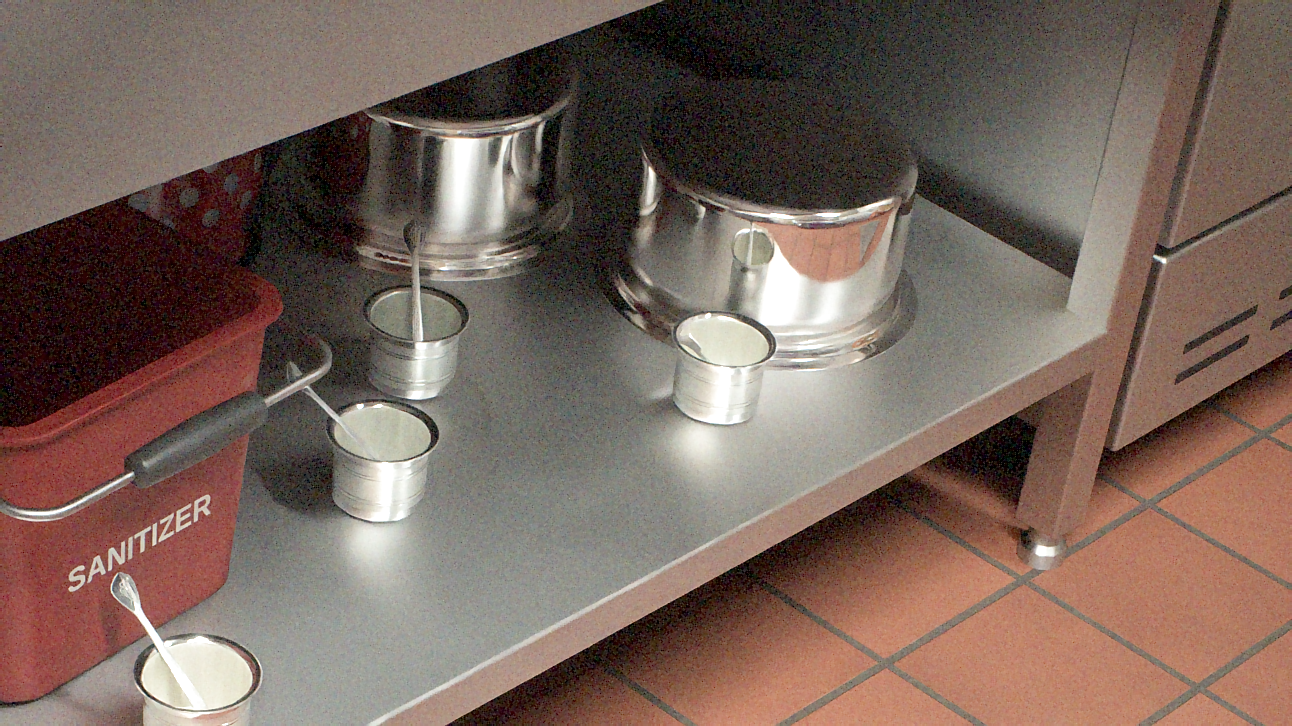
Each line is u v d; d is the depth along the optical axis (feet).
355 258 6.242
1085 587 6.813
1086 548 6.934
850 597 6.668
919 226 6.660
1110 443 6.795
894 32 6.745
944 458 7.150
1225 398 7.524
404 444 5.619
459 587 5.421
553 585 5.462
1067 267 6.676
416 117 6.067
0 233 3.790
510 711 6.208
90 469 4.787
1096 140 6.480
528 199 6.252
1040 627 6.672
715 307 6.104
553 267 6.325
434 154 6.096
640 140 6.134
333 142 6.168
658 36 7.254
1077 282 6.414
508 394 5.929
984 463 7.155
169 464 4.719
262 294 4.992
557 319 6.168
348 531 5.510
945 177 6.813
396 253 6.236
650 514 5.674
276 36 3.978
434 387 5.858
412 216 6.185
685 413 5.944
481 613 5.370
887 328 6.283
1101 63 6.390
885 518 6.924
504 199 6.209
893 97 6.823
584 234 6.442
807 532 6.841
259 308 4.957
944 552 6.849
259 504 5.539
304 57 4.039
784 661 6.457
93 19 3.720
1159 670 6.605
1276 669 6.663
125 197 5.853
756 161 6.096
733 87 6.333
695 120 6.198
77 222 5.204
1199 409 7.468
